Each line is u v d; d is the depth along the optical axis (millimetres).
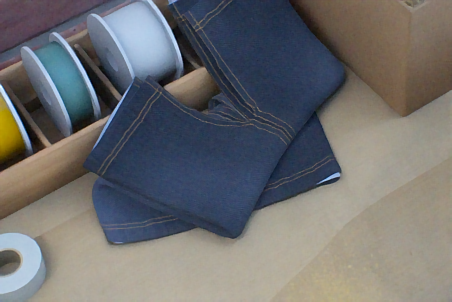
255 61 915
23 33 969
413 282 803
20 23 959
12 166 853
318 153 886
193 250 841
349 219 848
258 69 914
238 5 907
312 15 975
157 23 895
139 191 851
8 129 852
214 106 931
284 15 927
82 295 822
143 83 882
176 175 866
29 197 882
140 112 883
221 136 892
